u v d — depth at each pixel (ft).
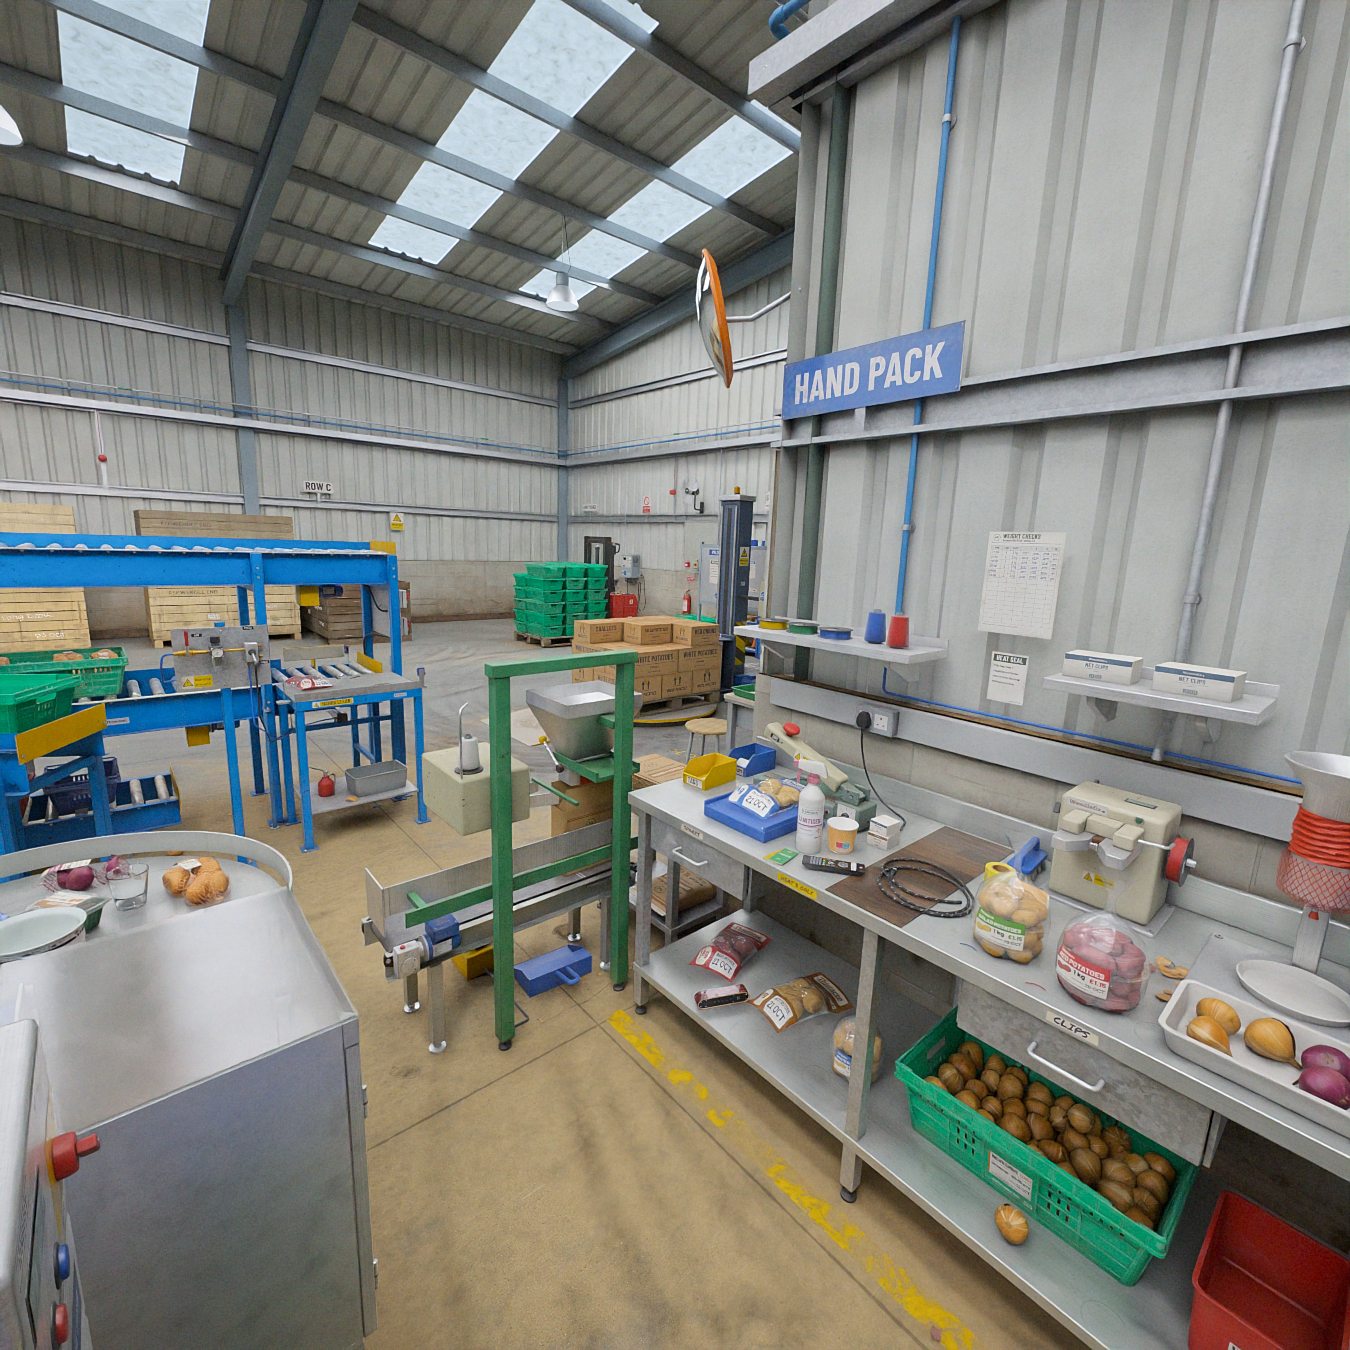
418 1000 7.894
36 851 5.923
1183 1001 4.135
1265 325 5.015
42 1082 1.687
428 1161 5.998
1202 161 5.127
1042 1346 4.767
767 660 8.877
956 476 6.844
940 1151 5.558
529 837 12.549
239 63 20.735
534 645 34.875
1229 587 5.325
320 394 36.813
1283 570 5.005
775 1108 6.701
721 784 7.829
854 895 5.422
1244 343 4.967
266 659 10.703
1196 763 5.602
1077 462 5.972
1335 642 4.880
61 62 20.634
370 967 8.637
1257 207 4.833
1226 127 5.004
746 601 24.417
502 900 6.953
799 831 6.161
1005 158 6.175
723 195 28.790
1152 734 5.742
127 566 10.846
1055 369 5.870
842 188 7.538
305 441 36.661
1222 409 5.085
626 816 7.917
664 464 39.803
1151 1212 4.786
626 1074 7.059
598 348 42.693
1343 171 4.575
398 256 32.663
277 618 33.172
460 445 42.331
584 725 7.913
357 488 38.844
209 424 33.567
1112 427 5.766
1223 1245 4.773
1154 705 4.881
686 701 22.690
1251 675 5.205
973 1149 5.345
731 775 7.936
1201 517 5.251
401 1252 5.231
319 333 36.263
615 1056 7.300
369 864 11.307
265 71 21.166
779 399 32.828
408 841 12.203
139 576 10.968
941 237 6.692
